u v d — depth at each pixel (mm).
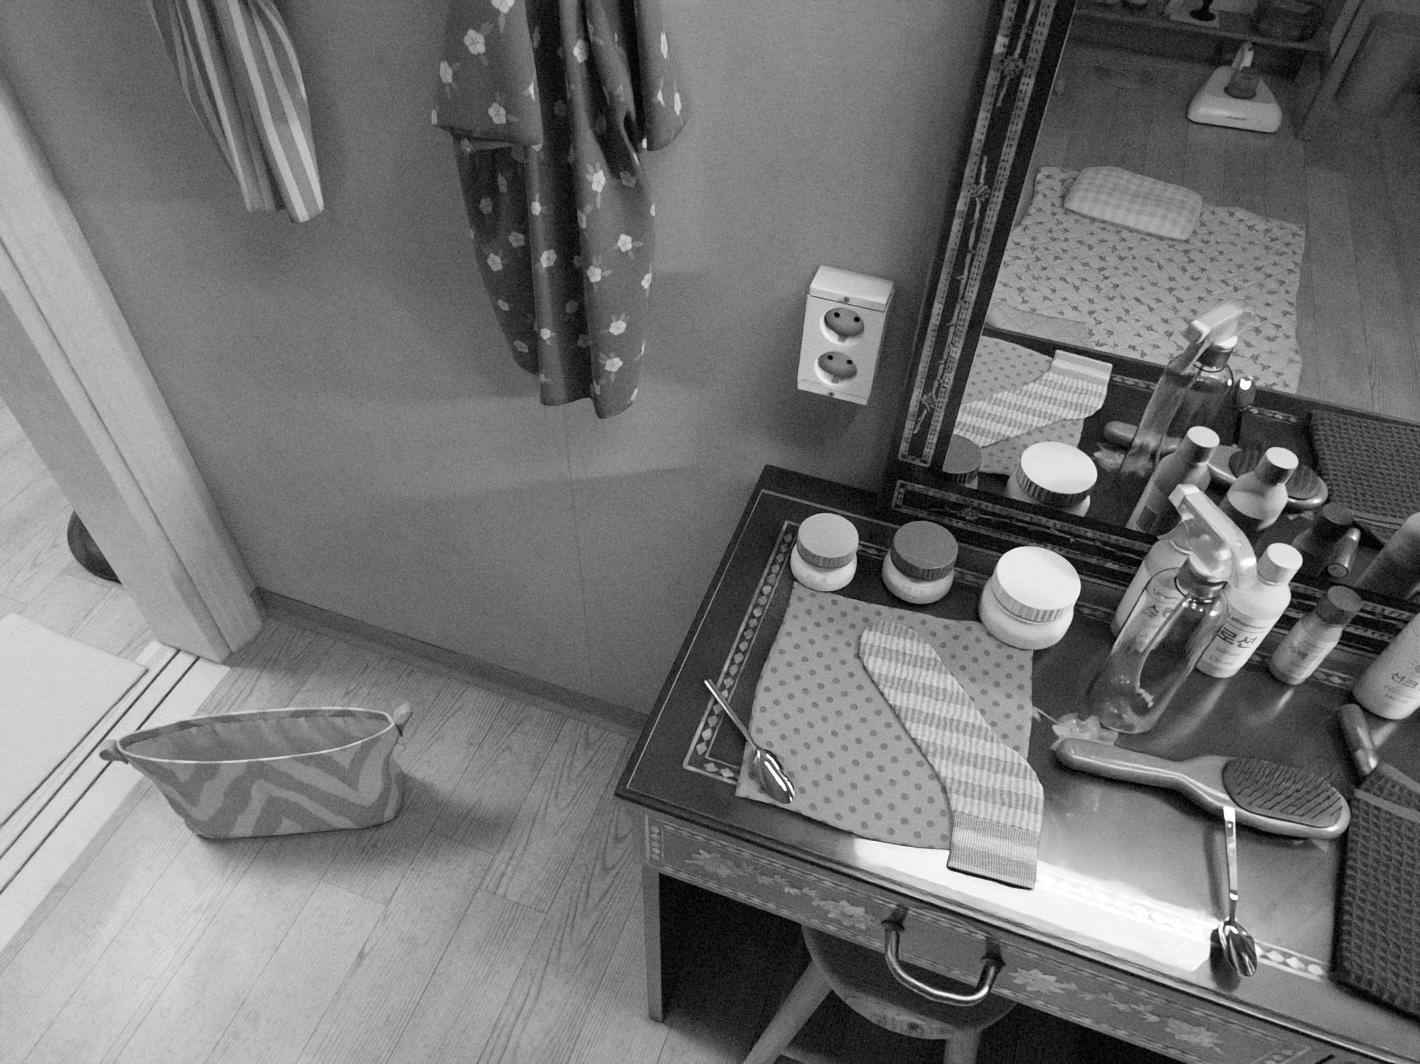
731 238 945
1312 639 888
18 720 1670
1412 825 835
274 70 935
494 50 786
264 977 1419
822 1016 1403
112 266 1291
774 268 952
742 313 1002
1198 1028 805
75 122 1131
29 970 1418
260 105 947
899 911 841
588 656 1574
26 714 1677
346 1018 1386
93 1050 1352
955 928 827
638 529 1304
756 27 799
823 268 927
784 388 1052
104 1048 1354
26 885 1495
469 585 1545
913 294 921
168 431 1496
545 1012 1397
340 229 1108
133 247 1250
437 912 1485
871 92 804
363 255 1125
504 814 1590
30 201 1164
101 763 1629
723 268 972
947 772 862
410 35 909
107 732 1663
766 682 922
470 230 988
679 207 940
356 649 1790
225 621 1724
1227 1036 799
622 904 1500
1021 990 869
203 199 1148
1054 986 842
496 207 958
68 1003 1390
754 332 1014
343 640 1798
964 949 850
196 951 1440
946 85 781
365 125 997
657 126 822
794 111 837
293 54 929
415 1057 1356
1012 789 850
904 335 956
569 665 1614
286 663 1767
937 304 859
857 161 849
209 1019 1381
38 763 1619
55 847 1534
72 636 1794
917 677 926
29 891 1489
